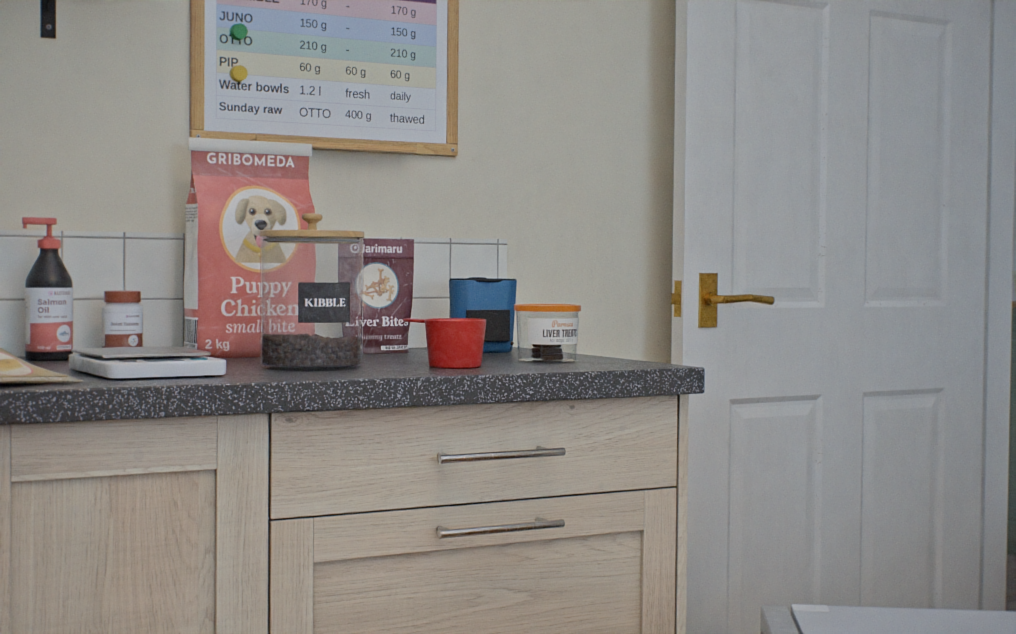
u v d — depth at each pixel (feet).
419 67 8.641
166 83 7.934
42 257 7.285
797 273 9.574
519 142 9.028
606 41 9.318
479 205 8.905
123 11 7.808
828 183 9.683
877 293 9.971
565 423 7.012
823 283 9.694
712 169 9.167
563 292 9.220
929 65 10.150
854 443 9.882
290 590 6.347
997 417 10.738
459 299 8.179
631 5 9.403
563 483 7.017
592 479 7.098
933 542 10.342
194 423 6.114
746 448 9.393
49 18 7.608
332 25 8.362
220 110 8.054
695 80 9.074
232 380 6.193
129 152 7.848
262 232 6.855
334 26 8.368
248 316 7.667
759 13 9.338
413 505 6.627
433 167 8.743
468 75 8.839
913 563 10.224
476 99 8.871
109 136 7.793
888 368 10.027
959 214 10.345
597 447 7.106
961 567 10.471
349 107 8.430
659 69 9.526
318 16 8.319
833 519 9.803
